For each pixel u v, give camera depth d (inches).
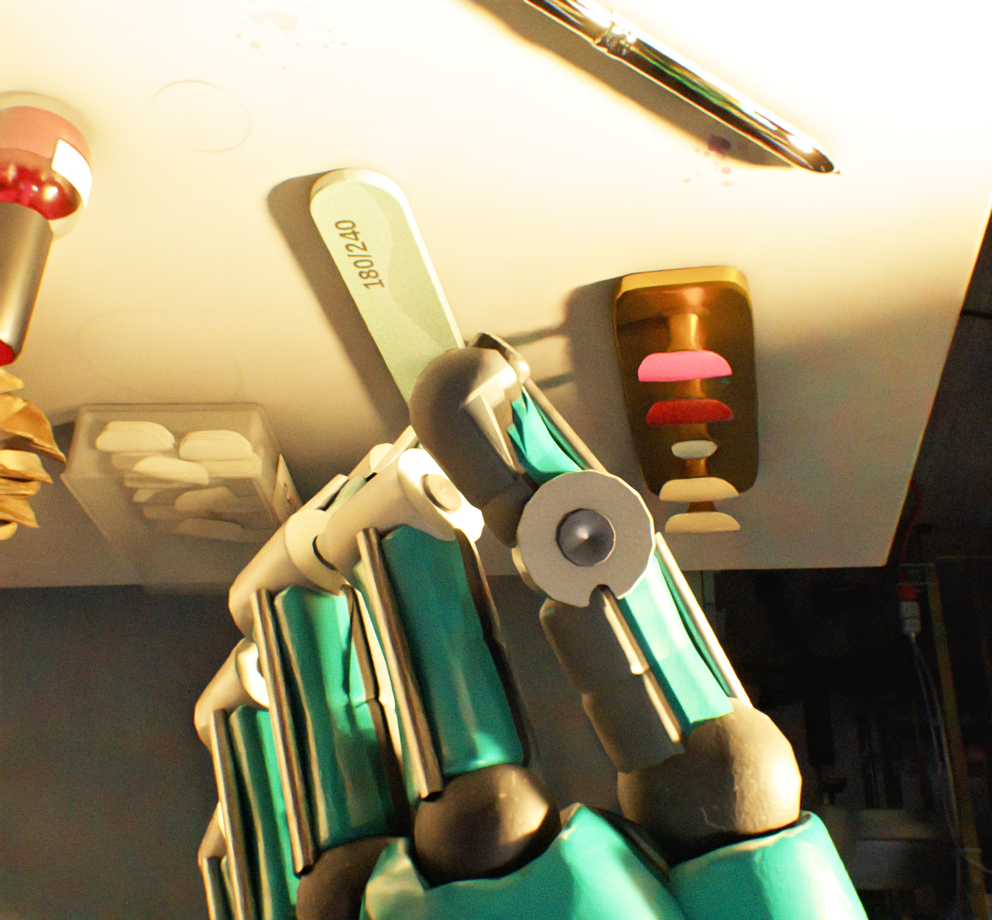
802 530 21.60
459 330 16.92
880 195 14.38
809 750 100.97
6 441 16.69
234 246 15.58
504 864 3.76
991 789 107.44
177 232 15.39
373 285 15.82
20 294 12.65
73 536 22.87
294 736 4.40
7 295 12.52
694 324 15.82
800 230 14.93
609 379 17.81
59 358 17.88
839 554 22.34
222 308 16.70
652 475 19.58
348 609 4.72
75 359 17.89
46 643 30.58
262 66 13.05
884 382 17.62
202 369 17.98
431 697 4.07
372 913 3.88
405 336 16.75
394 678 4.11
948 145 13.67
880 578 97.26
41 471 17.97
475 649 4.20
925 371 17.36
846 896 3.96
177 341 17.40
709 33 12.47
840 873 4.01
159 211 15.07
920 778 108.65
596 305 16.33
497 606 75.40
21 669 29.41
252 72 13.13
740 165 14.03
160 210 15.06
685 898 3.86
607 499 4.07
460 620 4.25
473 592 4.33
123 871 34.36
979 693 111.31
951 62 12.69
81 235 15.52
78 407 19.01
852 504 20.73
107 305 16.75
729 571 97.26
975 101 13.13
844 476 19.94
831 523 21.33
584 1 11.91
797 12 12.22
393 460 4.55
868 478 19.97
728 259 15.44
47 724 30.52
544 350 17.25
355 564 4.53
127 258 15.87
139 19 12.60
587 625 4.04
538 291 16.12
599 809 3.95
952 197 14.37
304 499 21.31
